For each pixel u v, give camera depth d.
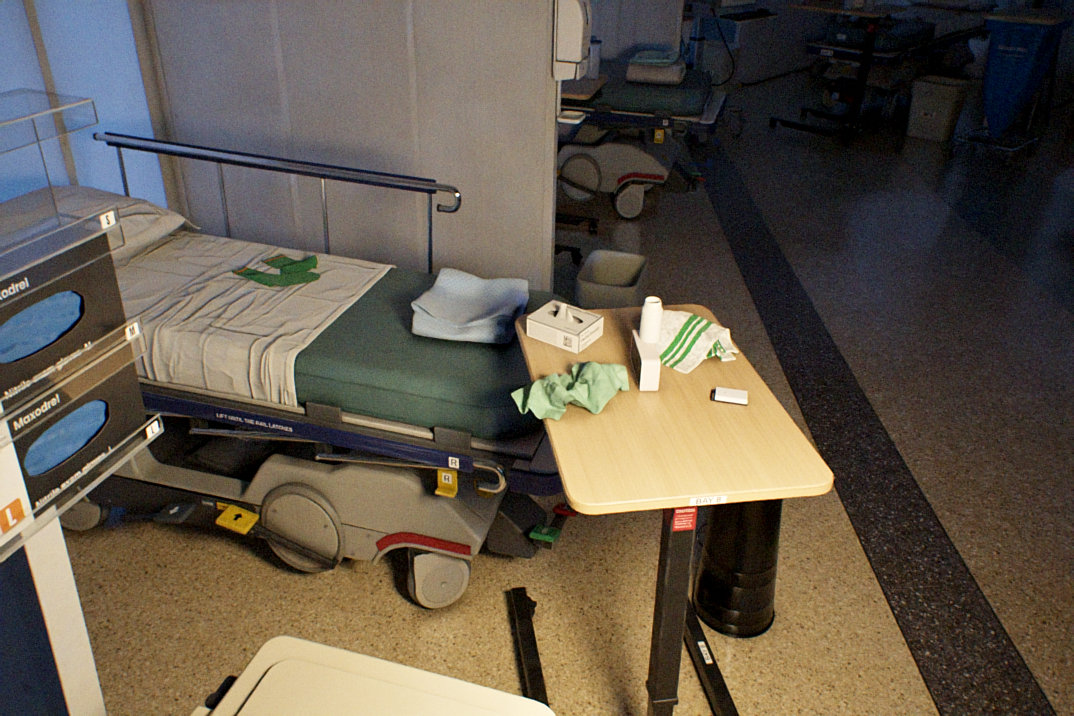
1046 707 2.402
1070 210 5.746
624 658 2.470
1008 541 2.964
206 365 2.366
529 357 2.013
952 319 4.379
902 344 4.142
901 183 6.209
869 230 5.418
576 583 2.715
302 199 3.798
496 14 3.235
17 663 1.263
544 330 2.067
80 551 2.808
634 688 2.384
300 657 1.237
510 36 3.252
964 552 2.907
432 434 2.250
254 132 3.732
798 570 2.800
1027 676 2.486
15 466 1.019
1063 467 3.335
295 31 3.492
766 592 2.516
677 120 5.080
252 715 1.150
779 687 2.407
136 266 2.748
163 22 3.645
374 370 2.256
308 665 1.217
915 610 2.675
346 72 3.499
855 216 5.629
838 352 4.060
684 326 2.052
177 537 2.865
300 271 2.754
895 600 2.706
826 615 2.640
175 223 2.901
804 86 8.815
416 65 3.401
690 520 1.743
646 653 2.487
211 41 3.617
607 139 5.481
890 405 3.673
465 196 3.568
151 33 3.678
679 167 5.522
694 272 4.820
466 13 3.266
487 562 2.785
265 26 3.520
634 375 1.954
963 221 5.567
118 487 2.694
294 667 1.214
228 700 1.177
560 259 4.934
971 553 2.905
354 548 2.528
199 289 2.624
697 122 5.077
